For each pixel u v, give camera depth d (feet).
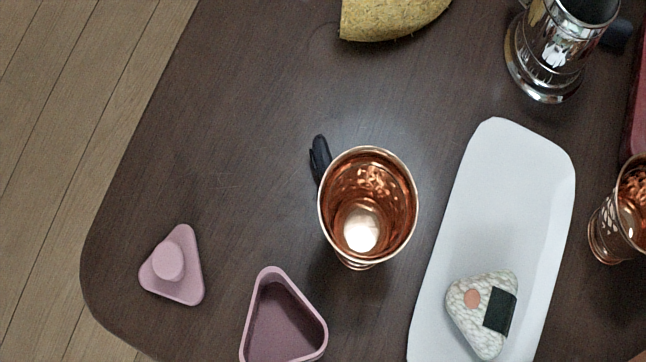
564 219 2.234
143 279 2.202
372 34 2.380
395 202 2.080
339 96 2.403
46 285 4.690
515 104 2.397
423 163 2.338
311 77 2.422
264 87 2.412
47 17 5.267
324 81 2.418
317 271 2.242
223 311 2.207
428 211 2.294
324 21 2.480
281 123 2.376
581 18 2.322
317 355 2.003
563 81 2.306
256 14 2.489
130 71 5.128
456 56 2.445
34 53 5.181
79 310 4.645
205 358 2.166
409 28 2.398
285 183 2.320
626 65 2.444
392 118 2.381
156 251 2.105
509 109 2.391
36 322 4.617
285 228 2.280
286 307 2.197
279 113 2.386
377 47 2.453
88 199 4.861
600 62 2.445
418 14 2.338
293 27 2.474
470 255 2.224
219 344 2.178
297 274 2.239
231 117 2.383
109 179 4.901
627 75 2.433
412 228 1.898
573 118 2.384
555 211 2.252
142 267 2.213
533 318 2.152
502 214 2.260
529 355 2.113
